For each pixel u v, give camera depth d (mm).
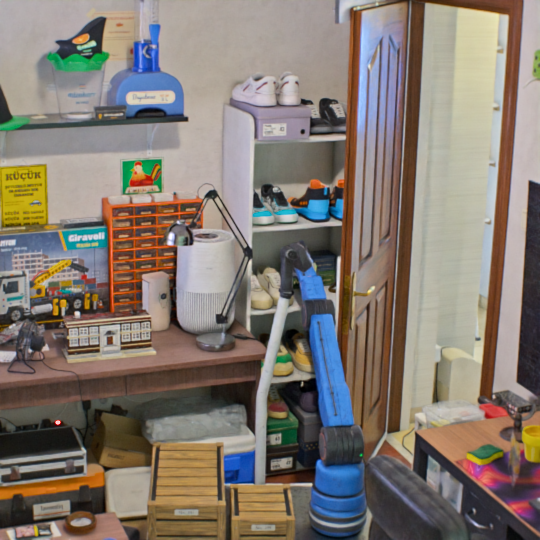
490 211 7235
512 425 3961
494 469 3623
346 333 4504
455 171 5674
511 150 4221
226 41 4785
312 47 4932
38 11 4466
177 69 4744
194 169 4900
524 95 4119
